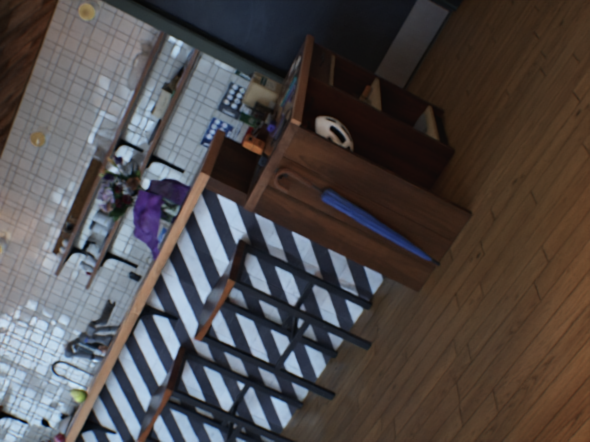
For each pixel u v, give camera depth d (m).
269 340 4.494
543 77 3.466
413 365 3.382
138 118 6.883
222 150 3.965
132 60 6.661
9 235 7.487
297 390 4.635
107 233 7.139
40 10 6.088
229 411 4.680
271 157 3.451
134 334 4.538
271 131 3.875
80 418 4.358
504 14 4.384
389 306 3.997
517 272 2.878
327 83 4.025
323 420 4.160
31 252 7.553
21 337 8.001
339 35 5.627
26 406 8.393
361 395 3.802
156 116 6.630
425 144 4.107
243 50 5.722
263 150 3.893
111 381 4.699
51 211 7.344
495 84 4.007
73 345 8.001
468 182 3.744
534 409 2.384
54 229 7.425
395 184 3.472
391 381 3.530
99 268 7.580
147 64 6.352
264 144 3.926
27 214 7.377
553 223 2.791
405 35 5.595
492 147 3.658
